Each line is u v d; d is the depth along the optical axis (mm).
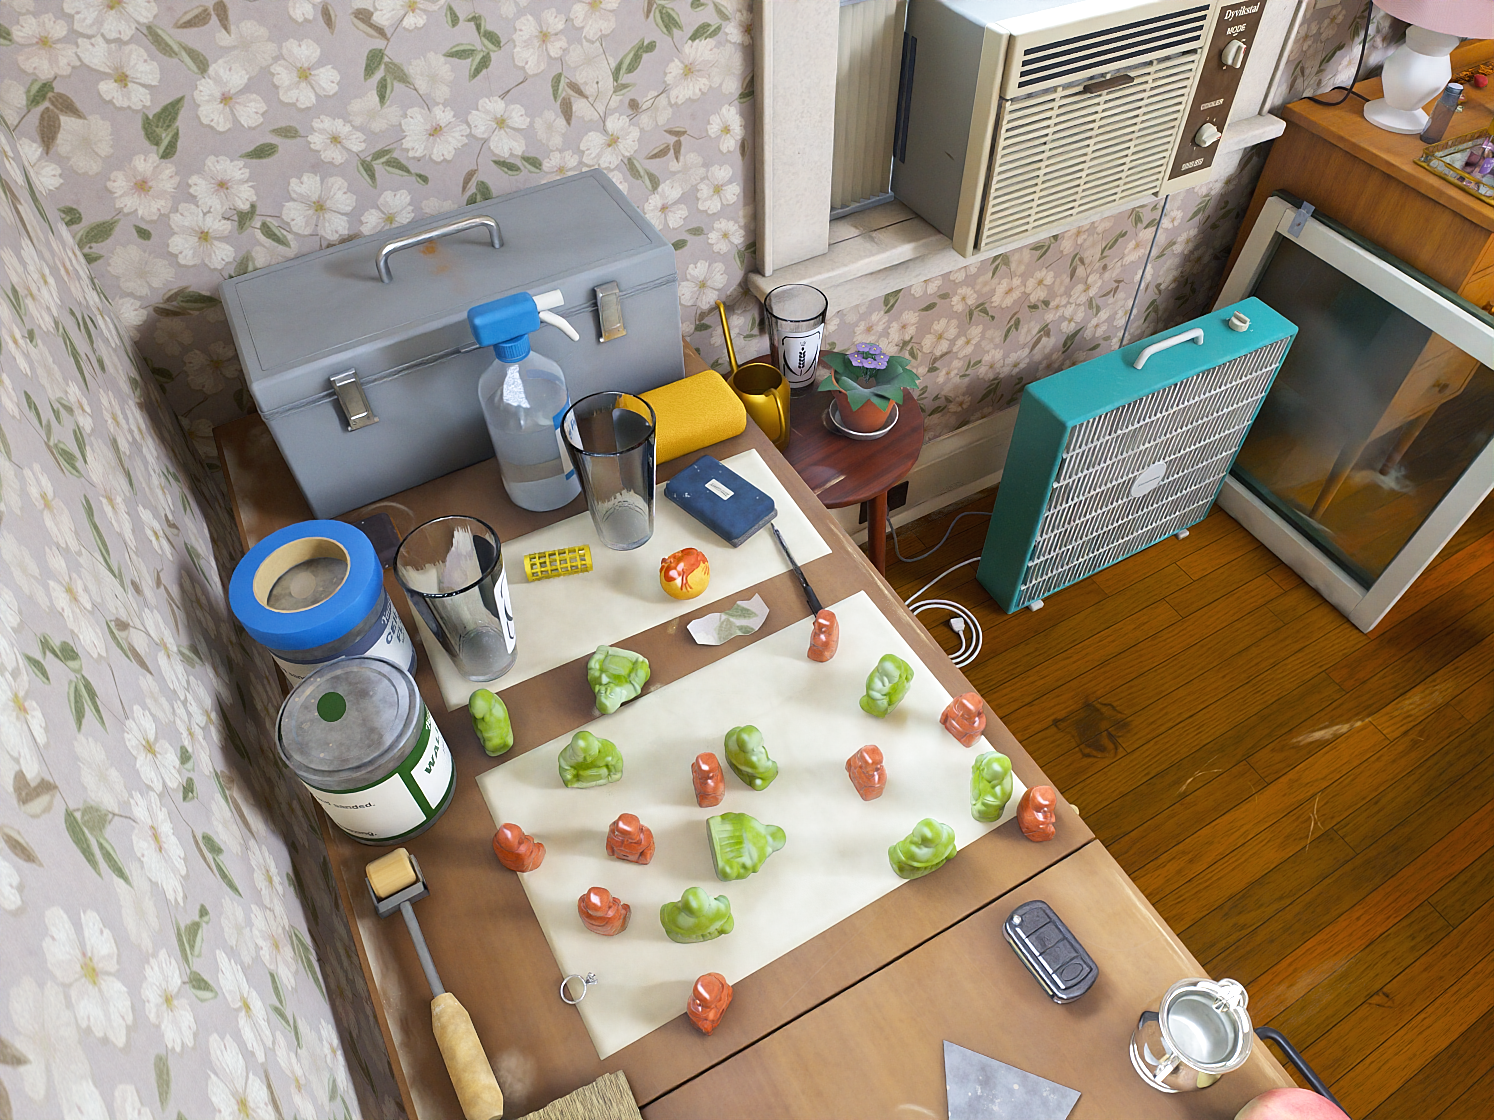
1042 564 1810
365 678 753
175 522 918
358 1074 727
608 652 879
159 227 998
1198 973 713
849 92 1386
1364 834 1600
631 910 753
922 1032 694
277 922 699
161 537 842
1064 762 1706
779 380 1334
